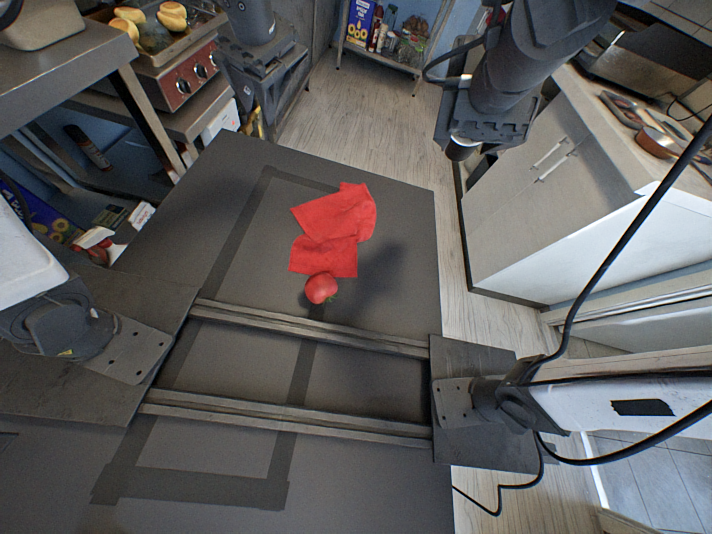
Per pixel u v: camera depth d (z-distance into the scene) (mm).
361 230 528
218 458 309
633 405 193
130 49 474
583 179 861
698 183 709
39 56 373
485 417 361
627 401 195
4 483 259
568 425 242
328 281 401
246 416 314
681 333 1142
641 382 183
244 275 438
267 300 425
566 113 1001
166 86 636
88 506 265
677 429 147
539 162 1041
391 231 580
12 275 185
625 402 196
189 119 715
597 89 987
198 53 721
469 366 417
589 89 955
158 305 348
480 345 443
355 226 517
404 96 2503
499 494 324
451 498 348
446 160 2081
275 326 378
